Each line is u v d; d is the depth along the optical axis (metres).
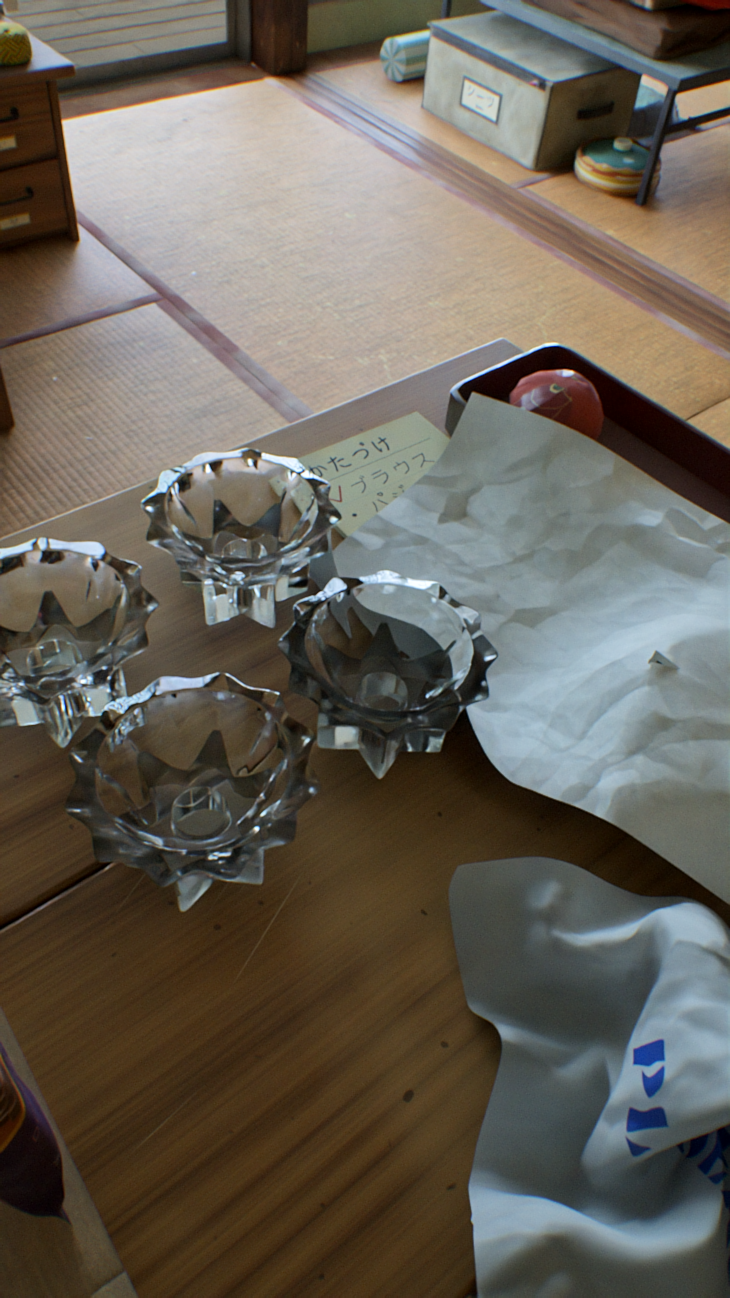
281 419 1.751
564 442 0.539
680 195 2.495
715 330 2.076
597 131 2.555
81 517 0.523
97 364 1.811
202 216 2.218
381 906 0.389
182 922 0.379
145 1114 0.333
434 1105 0.343
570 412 0.560
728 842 0.377
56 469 1.609
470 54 2.503
